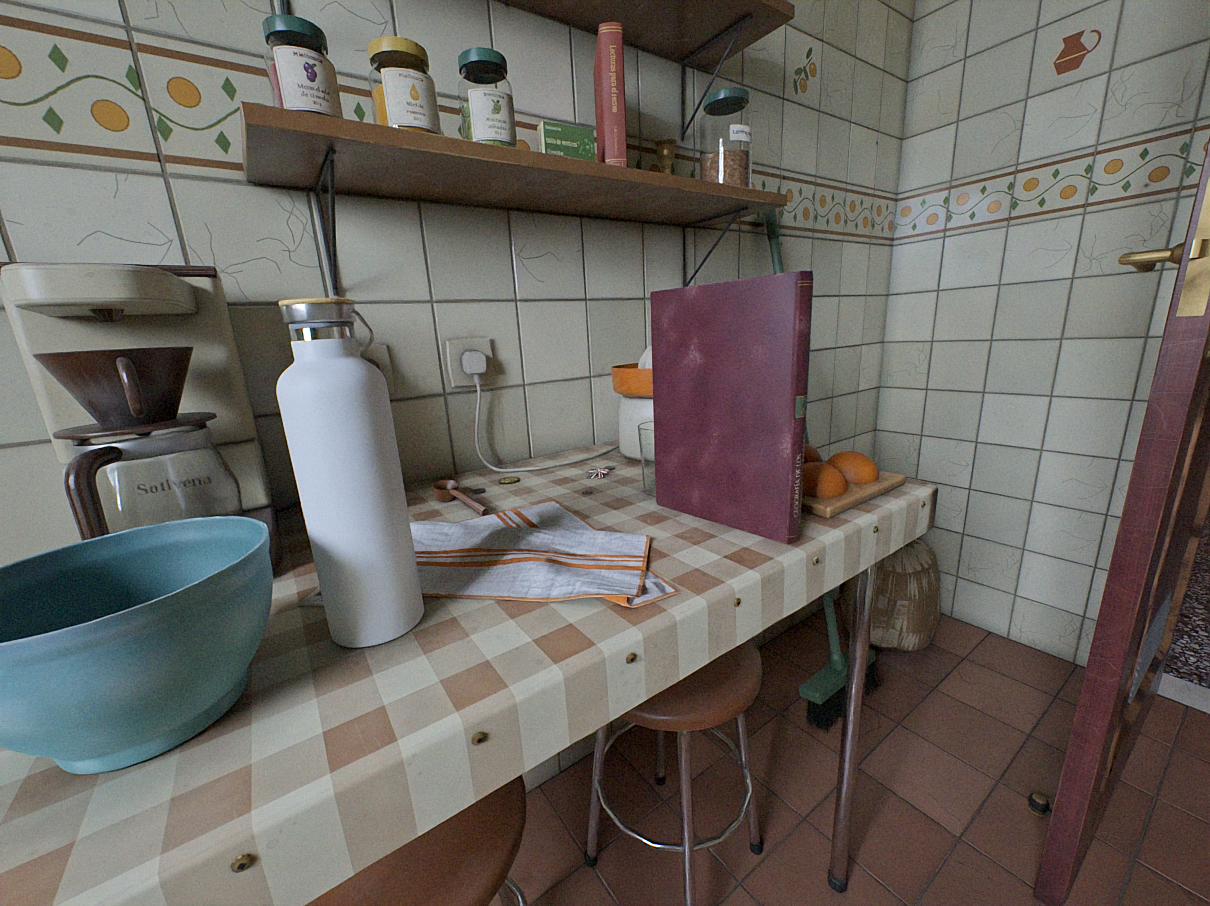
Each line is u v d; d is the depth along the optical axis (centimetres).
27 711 23.1
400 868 49.5
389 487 36.7
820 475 60.2
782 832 96.6
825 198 131.0
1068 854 77.6
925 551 144.3
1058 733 115.2
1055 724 117.7
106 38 53.8
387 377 75.6
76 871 22.4
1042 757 109.3
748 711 127.3
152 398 43.9
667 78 96.0
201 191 60.4
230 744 29.1
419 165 60.2
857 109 132.1
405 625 39.0
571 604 42.0
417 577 40.7
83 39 52.9
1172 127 105.9
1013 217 129.9
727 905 85.0
